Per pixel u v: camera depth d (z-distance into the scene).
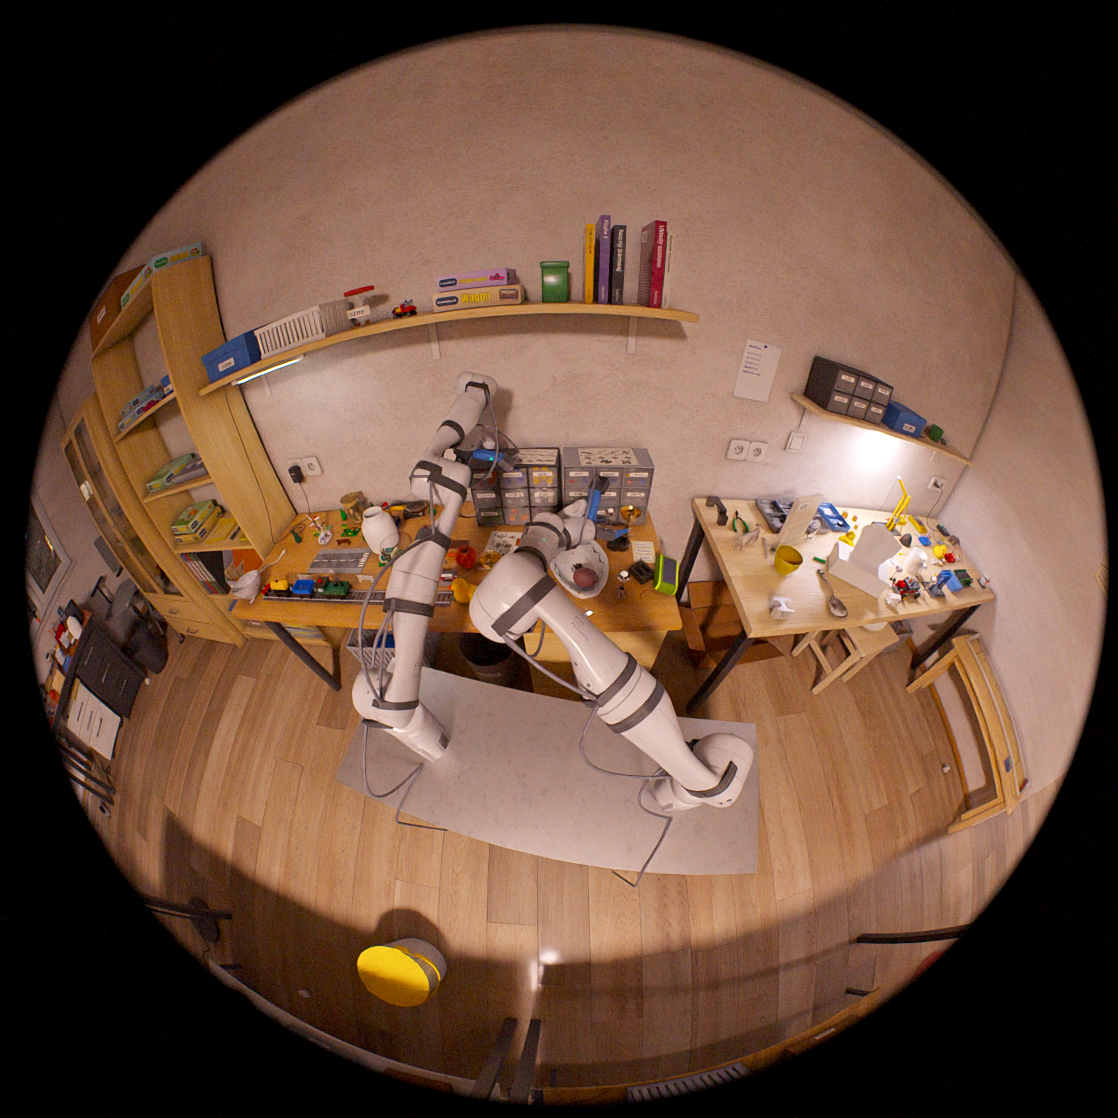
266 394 0.921
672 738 0.407
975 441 0.957
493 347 0.927
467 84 0.253
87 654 0.653
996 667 0.843
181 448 0.954
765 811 1.091
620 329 0.893
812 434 1.110
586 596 0.915
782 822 1.042
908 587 0.924
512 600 0.411
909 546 1.143
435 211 0.599
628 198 0.597
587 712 0.804
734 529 1.178
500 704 0.816
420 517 1.266
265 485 1.104
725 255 0.696
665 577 0.979
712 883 0.908
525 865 0.999
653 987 0.603
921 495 1.269
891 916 0.510
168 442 0.907
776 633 0.894
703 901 0.859
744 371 0.964
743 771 0.414
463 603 0.974
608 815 0.627
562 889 0.933
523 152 0.485
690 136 0.412
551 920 0.842
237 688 1.388
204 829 0.760
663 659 1.653
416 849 1.005
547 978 0.656
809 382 0.938
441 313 0.658
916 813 0.866
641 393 1.045
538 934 0.798
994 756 0.596
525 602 0.407
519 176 0.545
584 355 0.955
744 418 1.090
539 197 0.598
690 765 0.403
